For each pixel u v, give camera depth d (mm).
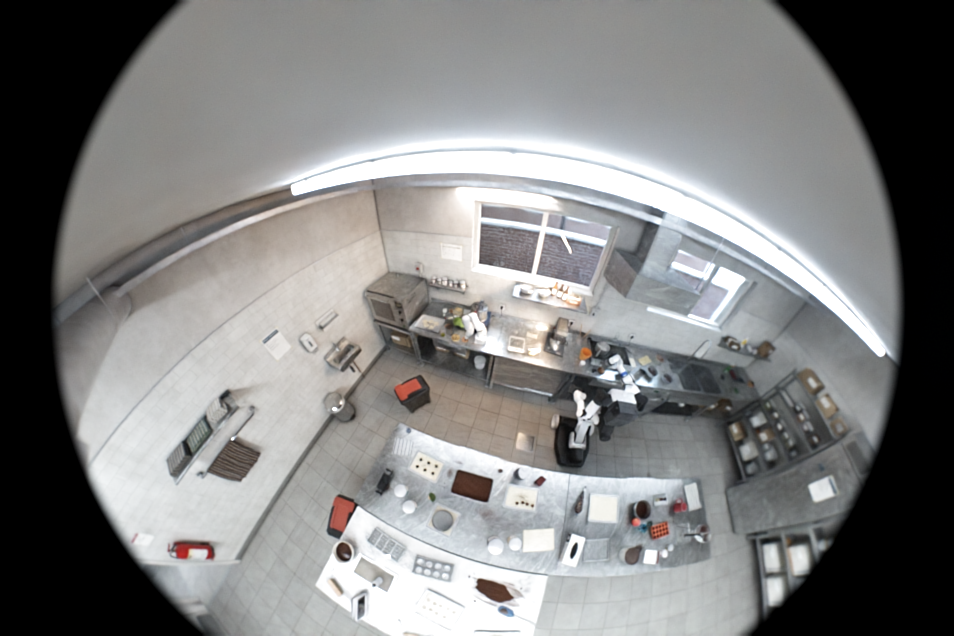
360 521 793
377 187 1623
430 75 96
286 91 61
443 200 1990
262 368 1172
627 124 132
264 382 1186
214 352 738
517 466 1246
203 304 649
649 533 624
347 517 962
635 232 1527
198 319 616
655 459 1653
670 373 1868
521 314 2608
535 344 2339
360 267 2302
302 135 162
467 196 1891
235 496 607
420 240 2393
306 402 1687
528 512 952
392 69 80
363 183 1924
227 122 53
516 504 993
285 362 1426
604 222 1664
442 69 88
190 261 516
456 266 2471
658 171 275
